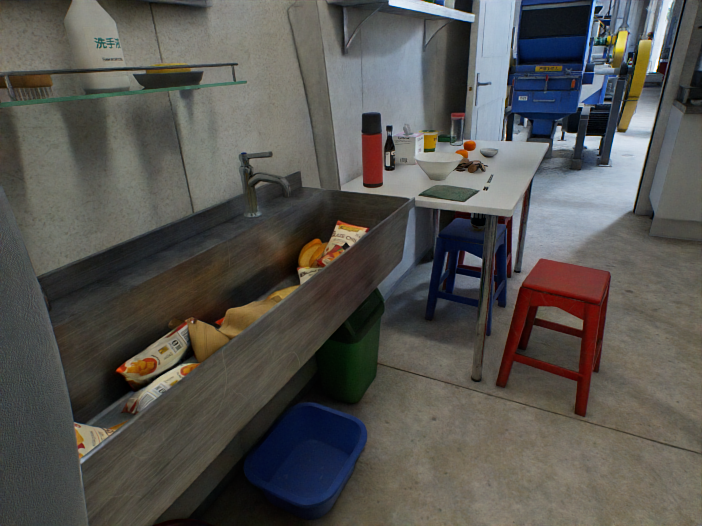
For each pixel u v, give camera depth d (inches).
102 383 30.71
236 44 43.25
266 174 43.14
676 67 116.30
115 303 31.18
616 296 90.46
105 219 34.01
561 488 51.30
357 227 49.21
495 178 67.00
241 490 52.70
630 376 68.30
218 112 42.58
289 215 48.56
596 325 56.42
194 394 23.55
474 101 101.85
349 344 59.31
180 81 32.95
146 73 32.74
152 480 22.29
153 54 35.40
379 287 88.20
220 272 39.94
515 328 62.97
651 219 129.94
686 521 47.17
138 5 33.61
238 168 44.02
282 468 55.14
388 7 63.13
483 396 65.56
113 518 20.52
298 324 32.35
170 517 45.63
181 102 38.56
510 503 49.84
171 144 38.33
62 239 31.36
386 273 48.03
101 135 32.67
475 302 78.76
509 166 73.71
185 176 40.45
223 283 40.37
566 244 115.66
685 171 107.75
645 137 247.85
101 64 27.86
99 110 32.24
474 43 96.10
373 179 64.08
